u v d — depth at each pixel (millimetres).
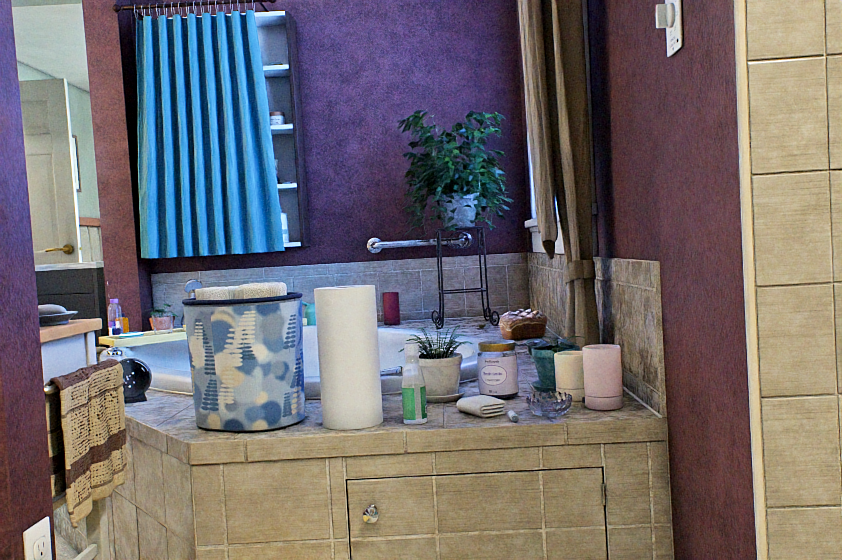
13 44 1244
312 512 1561
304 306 3865
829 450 1102
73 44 5842
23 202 1243
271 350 1601
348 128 3834
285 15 3649
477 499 1552
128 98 3736
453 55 3808
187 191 3597
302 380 1682
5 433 1160
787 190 1088
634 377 1743
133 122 3778
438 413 1688
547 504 1549
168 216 3598
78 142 7169
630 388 1781
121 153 3704
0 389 1156
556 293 2879
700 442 1339
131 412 1913
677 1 1308
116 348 2729
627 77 1697
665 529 1547
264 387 1600
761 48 1080
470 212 3464
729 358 1176
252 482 1561
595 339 1967
